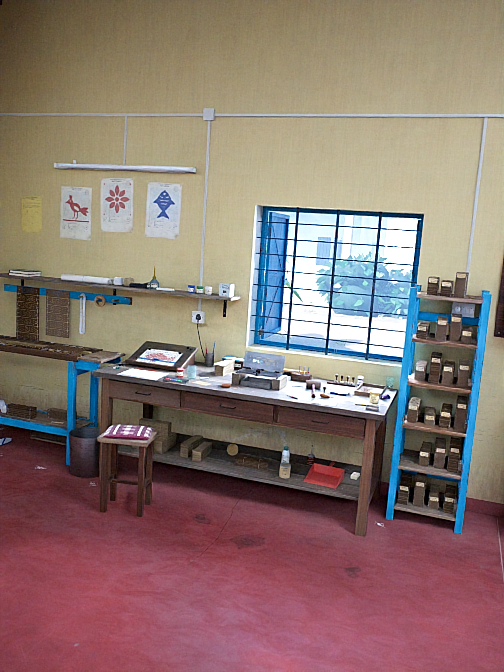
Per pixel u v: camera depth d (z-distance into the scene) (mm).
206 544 3615
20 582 3109
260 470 4253
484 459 4242
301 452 4668
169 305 4871
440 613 3086
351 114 4230
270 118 4426
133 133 4786
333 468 4227
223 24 4450
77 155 4969
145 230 4855
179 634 2790
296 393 4036
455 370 4230
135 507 4033
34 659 2568
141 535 3670
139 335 4992
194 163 4655
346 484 4124
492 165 3996
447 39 3989
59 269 5159
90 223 5007
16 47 5026
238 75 4462
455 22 3961
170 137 4691
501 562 3638
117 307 5025
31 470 4521
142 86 4713
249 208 4560
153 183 4783
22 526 3682
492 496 4256
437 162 4101
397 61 4103
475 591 3307
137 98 4739
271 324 5174
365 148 4239
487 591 3315
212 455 4479
